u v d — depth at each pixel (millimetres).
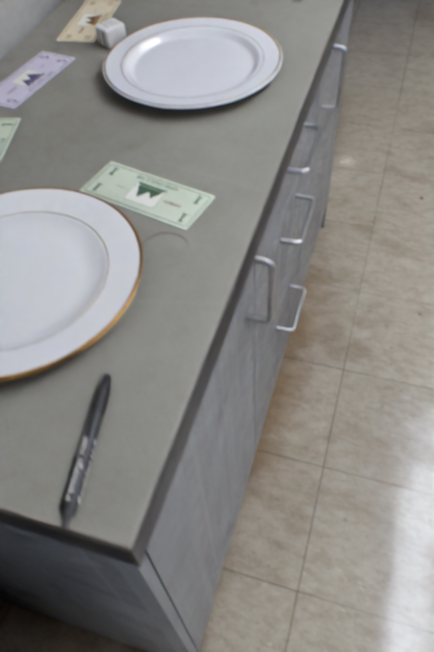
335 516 1348
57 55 905
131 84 803
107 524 438
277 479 1412
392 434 1471
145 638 1014
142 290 586
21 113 806
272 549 1309
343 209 2014
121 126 773
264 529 1338
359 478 1403
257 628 1210
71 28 961
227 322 584
